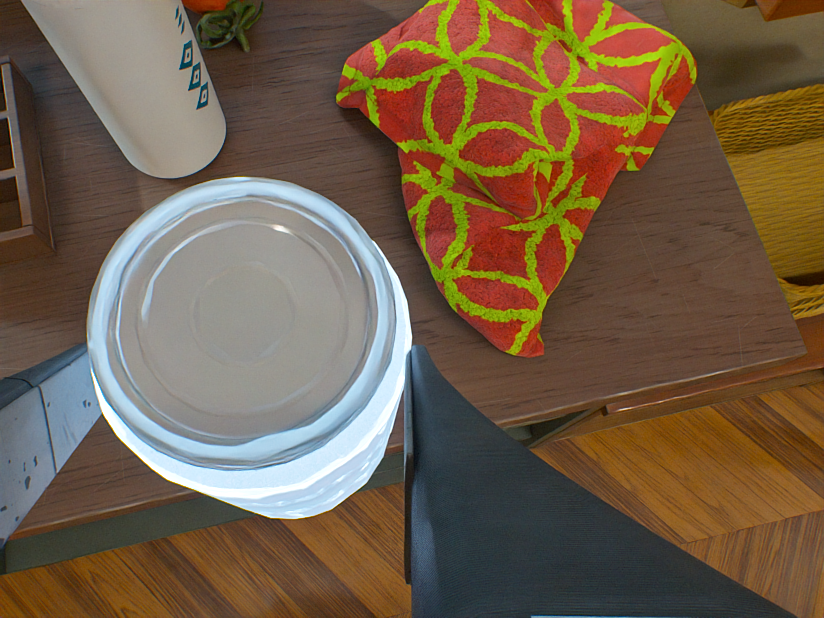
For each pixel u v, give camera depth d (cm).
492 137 37.7
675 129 45.3
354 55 45.2
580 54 45.8
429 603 6.9
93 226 42.2
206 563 120.6
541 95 40.8
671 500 125.9
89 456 38.0
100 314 12.5
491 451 9.5
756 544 123.9
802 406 131.8
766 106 77.6
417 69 41.2
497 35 42.5
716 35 88.9
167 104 36.3
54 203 42.6
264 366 12.6
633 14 48.1
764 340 41.0
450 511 8.0
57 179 43.1
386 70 41.9
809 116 80.8
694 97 46.1
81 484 37.6
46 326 40.2
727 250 42.8
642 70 43.6
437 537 7.7
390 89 41.7
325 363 12.7
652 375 40.2
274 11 47.4
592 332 40.9
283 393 12.5
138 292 12.9
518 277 39.2
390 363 13.2
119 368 12.3
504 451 9.5
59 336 40.1
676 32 86.3
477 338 40.6
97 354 12.3
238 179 13.5
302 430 12.2
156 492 37.5
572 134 39.7
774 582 122.0
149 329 12.7
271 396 12.5
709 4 82.5
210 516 116.6
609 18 45.4
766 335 41.1
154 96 35.3
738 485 127.0
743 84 102.5
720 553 123.3
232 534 122.2
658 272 42.2
